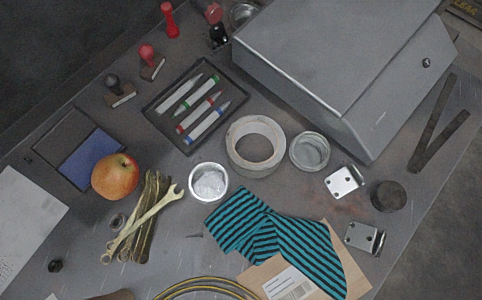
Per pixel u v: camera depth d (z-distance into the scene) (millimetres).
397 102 517
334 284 459
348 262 480
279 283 470
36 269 484
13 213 514
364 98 491
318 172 536
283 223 481
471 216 1374
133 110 581
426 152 544
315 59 493
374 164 541
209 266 484
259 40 507
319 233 483
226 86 593
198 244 495
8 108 545
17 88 534
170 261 487
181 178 534
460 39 1663
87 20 559
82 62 610
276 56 496
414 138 558
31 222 508
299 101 529
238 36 510
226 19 656
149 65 590
